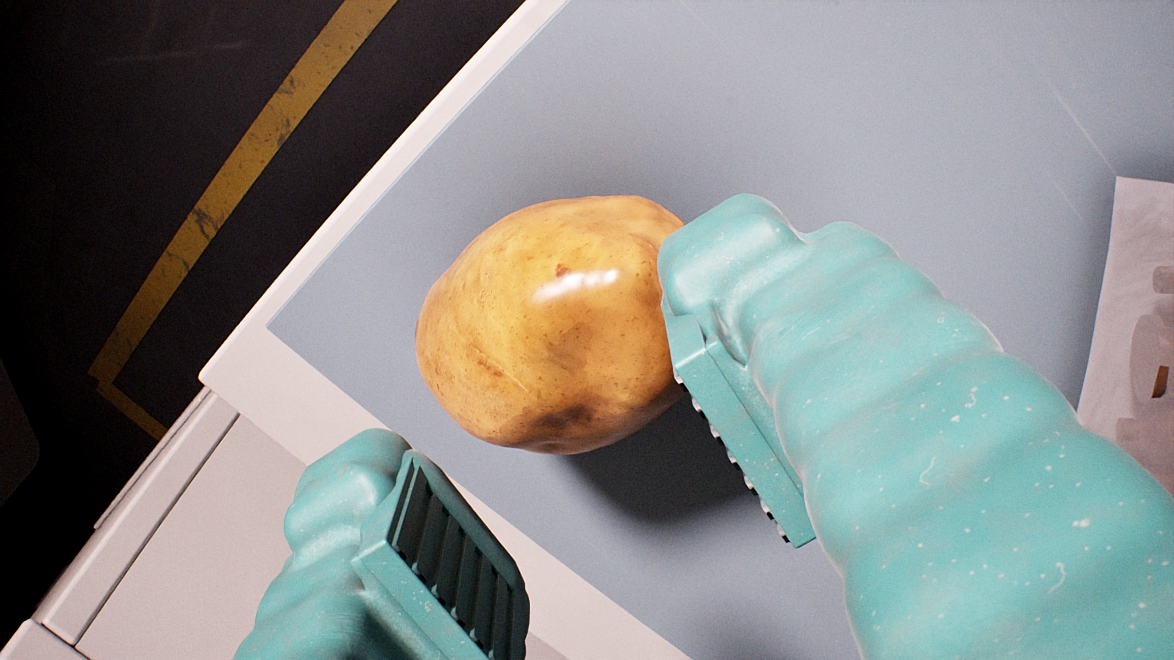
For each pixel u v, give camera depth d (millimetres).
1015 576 63
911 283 118
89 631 357
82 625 357
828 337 119
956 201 257
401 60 1112
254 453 468
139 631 374
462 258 259
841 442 93
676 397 246
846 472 88
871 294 121
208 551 419
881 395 98
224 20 1124
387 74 1126
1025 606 60
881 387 100
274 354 353
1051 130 239
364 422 364
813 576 358
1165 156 234
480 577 167
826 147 257
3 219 1410
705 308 148
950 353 97
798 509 142
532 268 231
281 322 339
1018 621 60
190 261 1370
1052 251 259
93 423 1665
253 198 1278
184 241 1350
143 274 1410
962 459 80
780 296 141
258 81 1167
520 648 163
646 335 226
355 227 307
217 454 452
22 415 1671
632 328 226
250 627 413
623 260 224
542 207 252
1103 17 218
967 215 259
